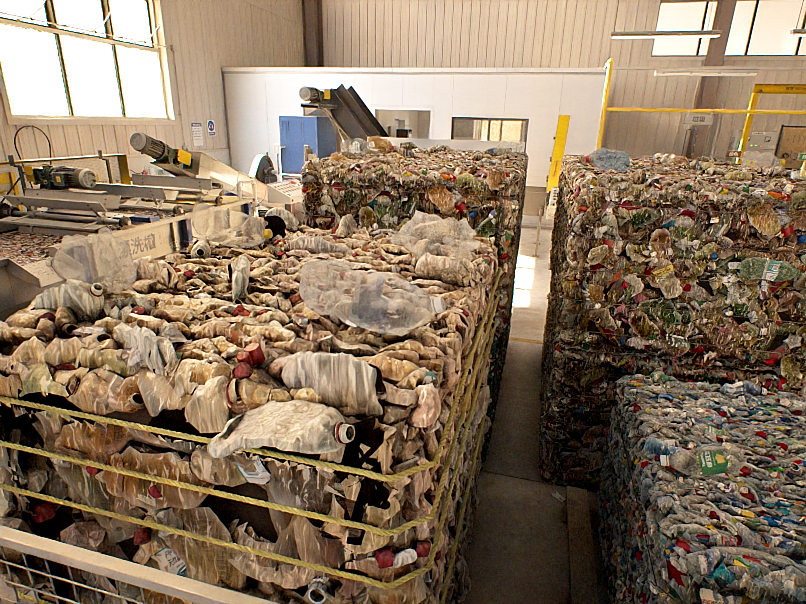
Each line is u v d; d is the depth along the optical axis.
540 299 5.651
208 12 9.596
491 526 2.446
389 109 9.554
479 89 9.036
